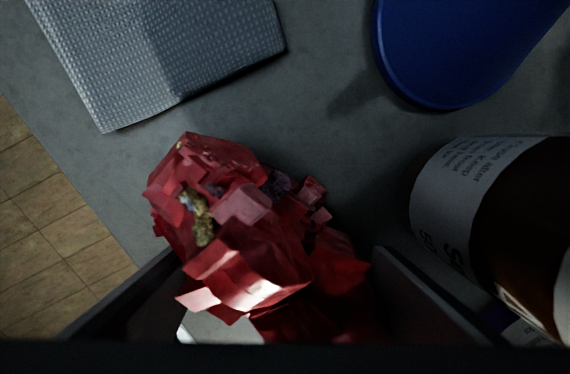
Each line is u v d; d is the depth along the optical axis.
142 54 0.102
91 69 0.104
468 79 0.103
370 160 0.131
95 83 0.105
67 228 1.026
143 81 0.106
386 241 0.144
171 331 0.072
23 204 0.988
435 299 0.059
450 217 0.091
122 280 1.106
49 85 0.110
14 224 1.005
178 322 0.076
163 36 0.099
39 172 0.961
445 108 0.120
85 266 1.076
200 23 0.095
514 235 0.067
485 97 0.120
